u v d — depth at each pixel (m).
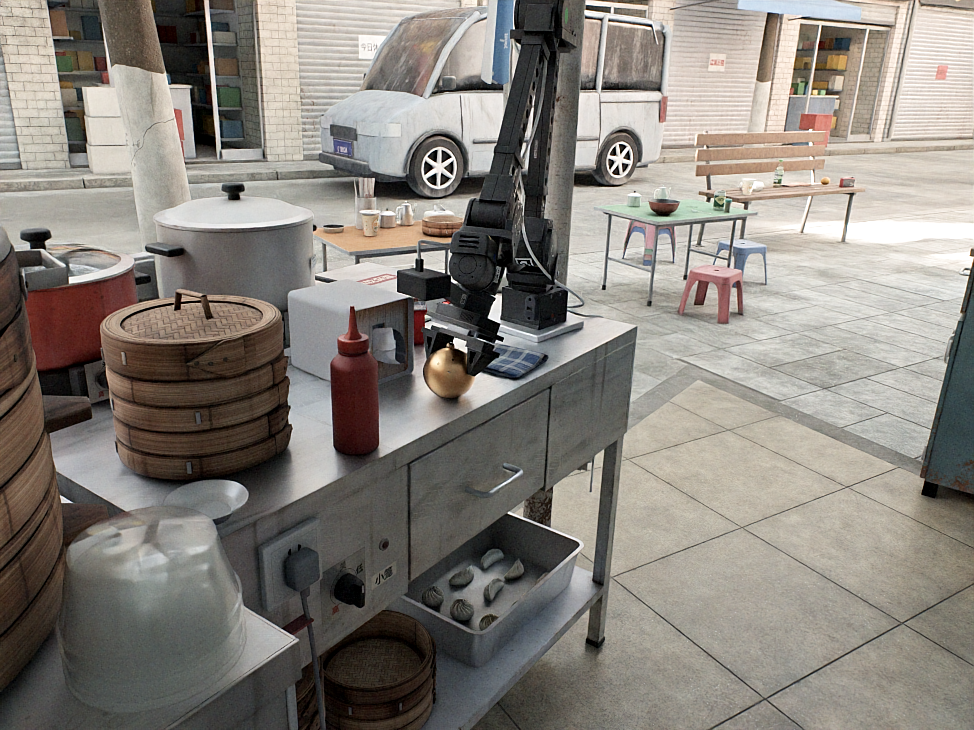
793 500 2.506
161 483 0.941
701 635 1.887
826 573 2.140
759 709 1.671
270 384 0.962
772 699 1.699
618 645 1.846
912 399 3.338
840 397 3.336
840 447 2.879
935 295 4.994
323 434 1.079
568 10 1.336
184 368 0.884
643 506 2.445
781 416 3.129
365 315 1.212
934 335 4.198
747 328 4.219
